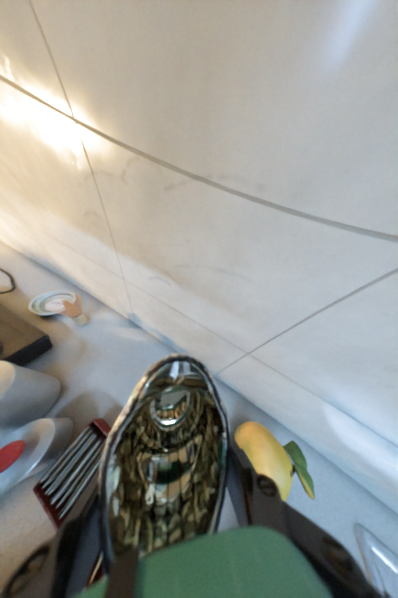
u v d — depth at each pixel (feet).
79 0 0.331
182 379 0.291
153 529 0.300
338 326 0.444
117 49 0.333
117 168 0.478
